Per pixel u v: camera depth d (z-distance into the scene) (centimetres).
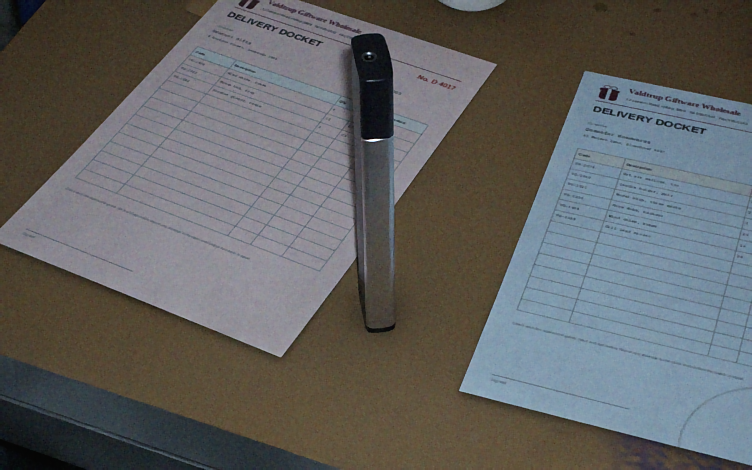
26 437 69.6
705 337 70.0
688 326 70.5
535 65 82.2
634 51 82.9
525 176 76.9
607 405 67.4
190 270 72.9
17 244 74.0
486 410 67.6
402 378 68.8
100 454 68.2
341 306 71.5
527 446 66.3
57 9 85.8
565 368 68.8
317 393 68.3
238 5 85.7
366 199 64.9
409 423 67.2
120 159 77.9
